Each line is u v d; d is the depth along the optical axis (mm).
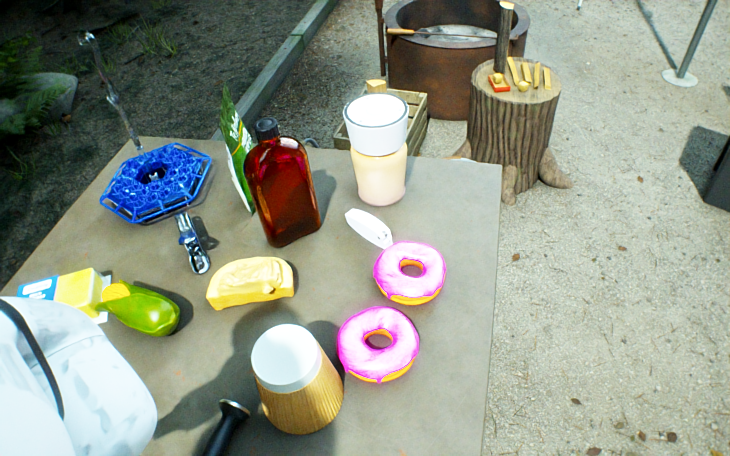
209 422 550
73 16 3916
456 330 609
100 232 797
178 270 721
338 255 715
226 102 724
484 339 596
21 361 210
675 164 2158
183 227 724
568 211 2008
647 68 2790
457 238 717
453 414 533
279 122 2658
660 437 1327
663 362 1493
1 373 189
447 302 640
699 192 2017
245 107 2608
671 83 2649
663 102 2523
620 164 2189
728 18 3223
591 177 2143
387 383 568
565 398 1452
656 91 2604
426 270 638
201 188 852
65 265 750
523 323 1657
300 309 654
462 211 755
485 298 639
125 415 260
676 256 1786
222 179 864
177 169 830
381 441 520
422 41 2277
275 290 653
